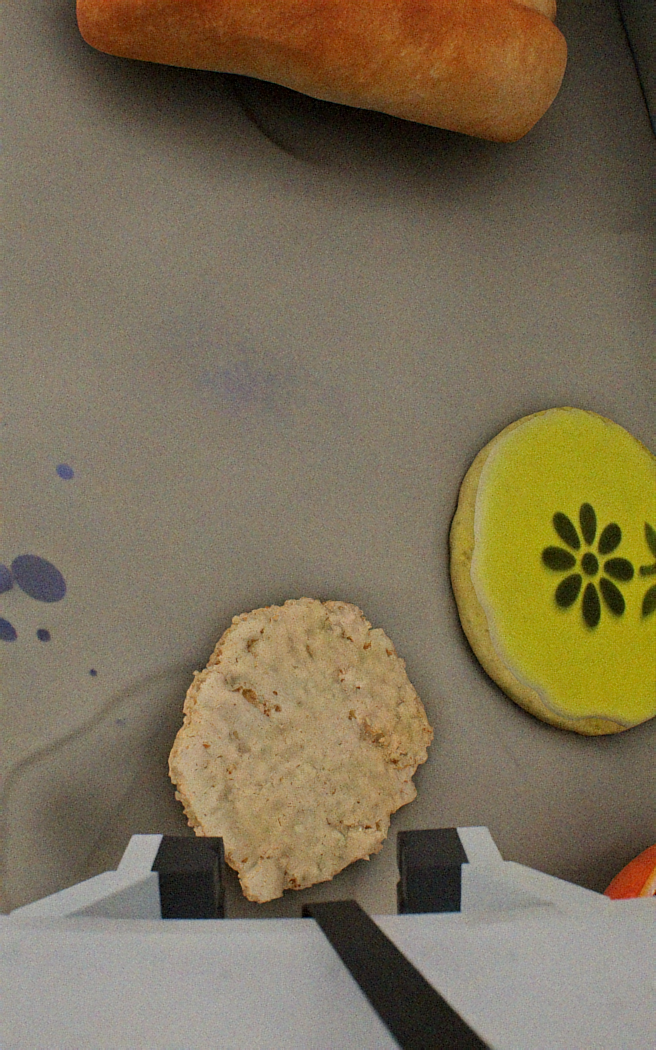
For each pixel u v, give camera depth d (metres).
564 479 0.277
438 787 0.248
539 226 0.309
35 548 0.210
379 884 0.234
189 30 0.220
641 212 0.338
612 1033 0.077
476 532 0.259
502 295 0.294
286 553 0.240
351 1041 0.079
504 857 0.254
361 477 0.255
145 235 0.238
